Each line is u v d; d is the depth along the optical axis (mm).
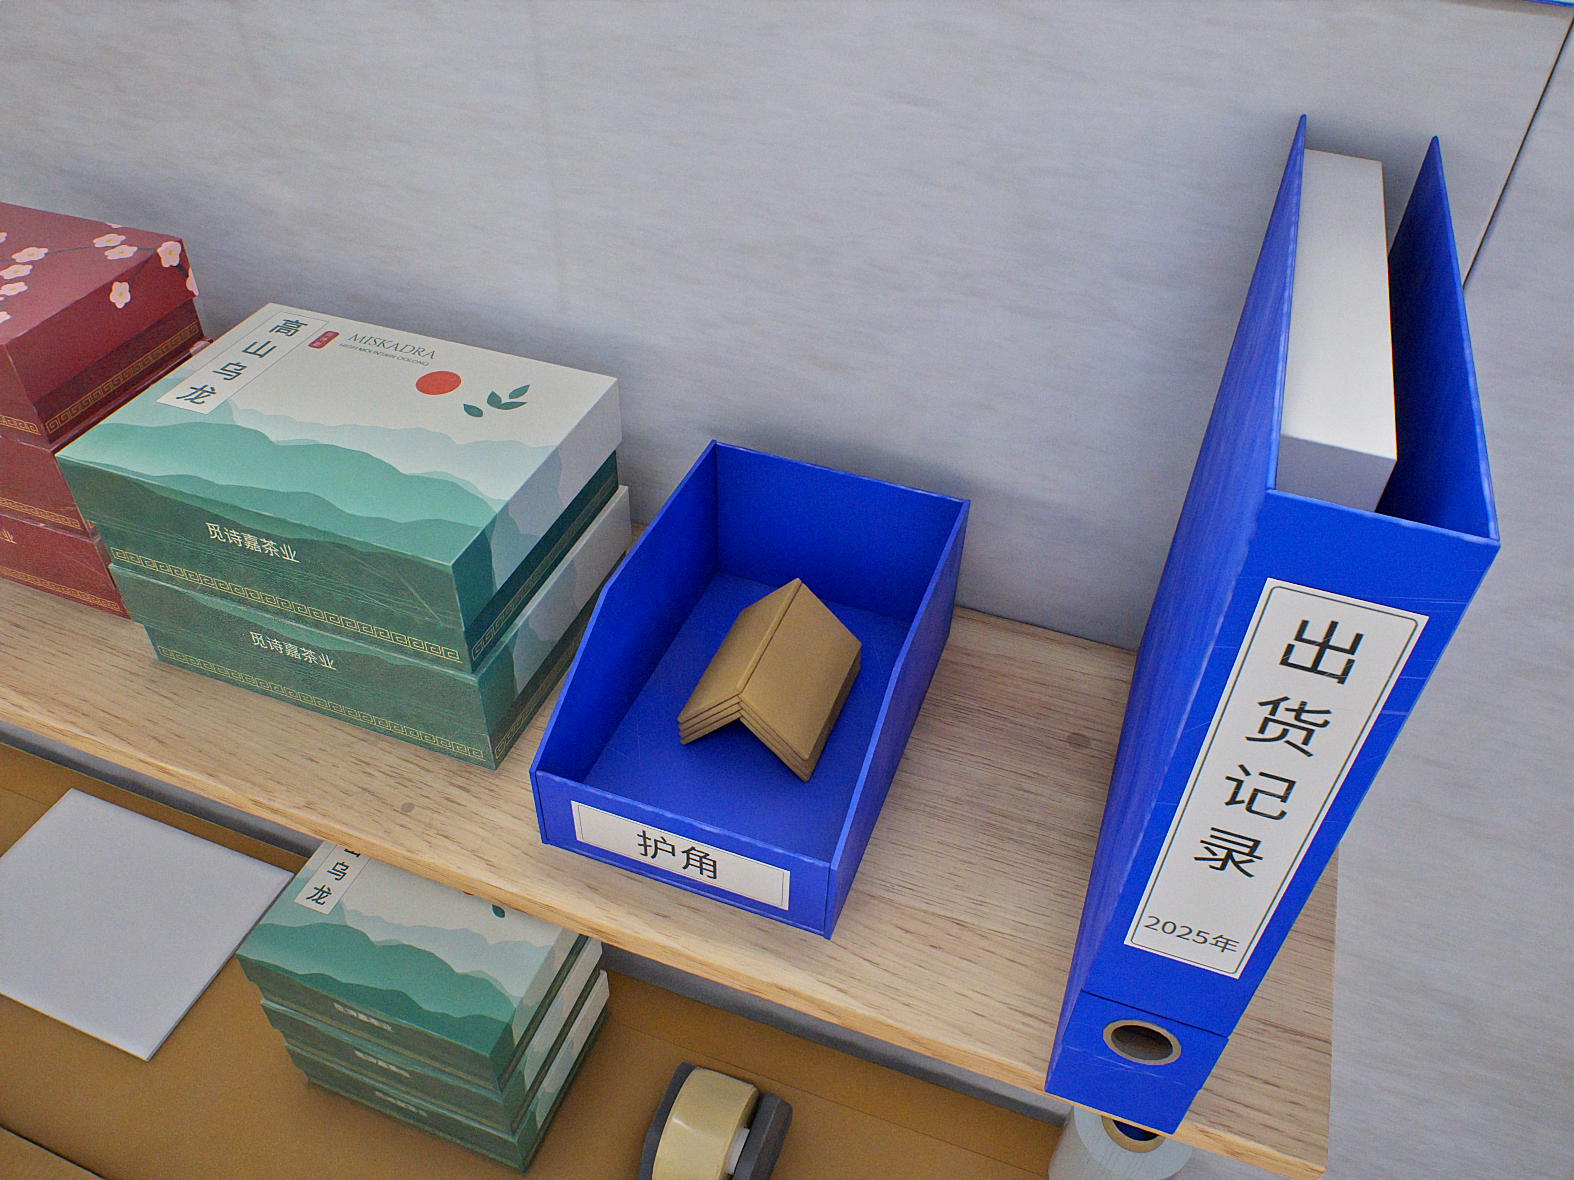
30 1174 976
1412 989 800
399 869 976
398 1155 1014
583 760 604
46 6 685
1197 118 508
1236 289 548
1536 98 457
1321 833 351
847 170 579
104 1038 1078
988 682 677
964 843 593
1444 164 484
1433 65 463
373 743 631
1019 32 511
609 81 593
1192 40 489
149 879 1208
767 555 713
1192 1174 1050
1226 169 516
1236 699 331
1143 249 552
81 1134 1016
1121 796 510
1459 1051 823
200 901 1191
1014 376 617
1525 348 518
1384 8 457
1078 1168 825
